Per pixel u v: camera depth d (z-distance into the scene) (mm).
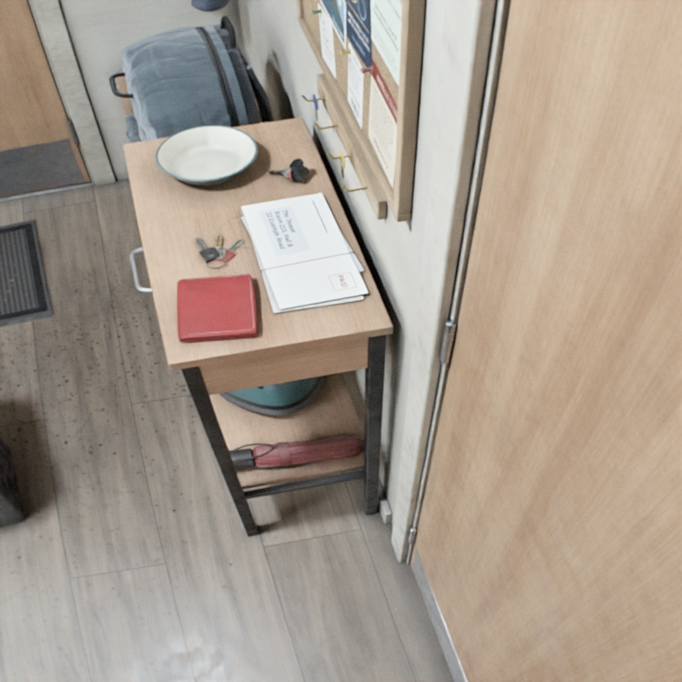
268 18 1632
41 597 1770
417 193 937
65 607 1757
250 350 1154
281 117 1836
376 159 1031
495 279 777
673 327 487
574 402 669
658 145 446
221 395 1765
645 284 506
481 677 1348
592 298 586
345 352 1237
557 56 527
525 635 1000
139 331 2191
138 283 1311
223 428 1728
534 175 624
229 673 1675
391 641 1716
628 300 534
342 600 1771
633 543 619
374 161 1031
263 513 1893
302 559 1828
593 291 582
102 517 1886
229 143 1373
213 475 1950
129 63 1512
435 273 895
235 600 1772
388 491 1791
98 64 2130
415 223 982
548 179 601
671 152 436
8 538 1852
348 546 1845
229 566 1818
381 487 1856
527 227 667
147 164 1371
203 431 2018
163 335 1169
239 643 1714
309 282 1209
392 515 1832
